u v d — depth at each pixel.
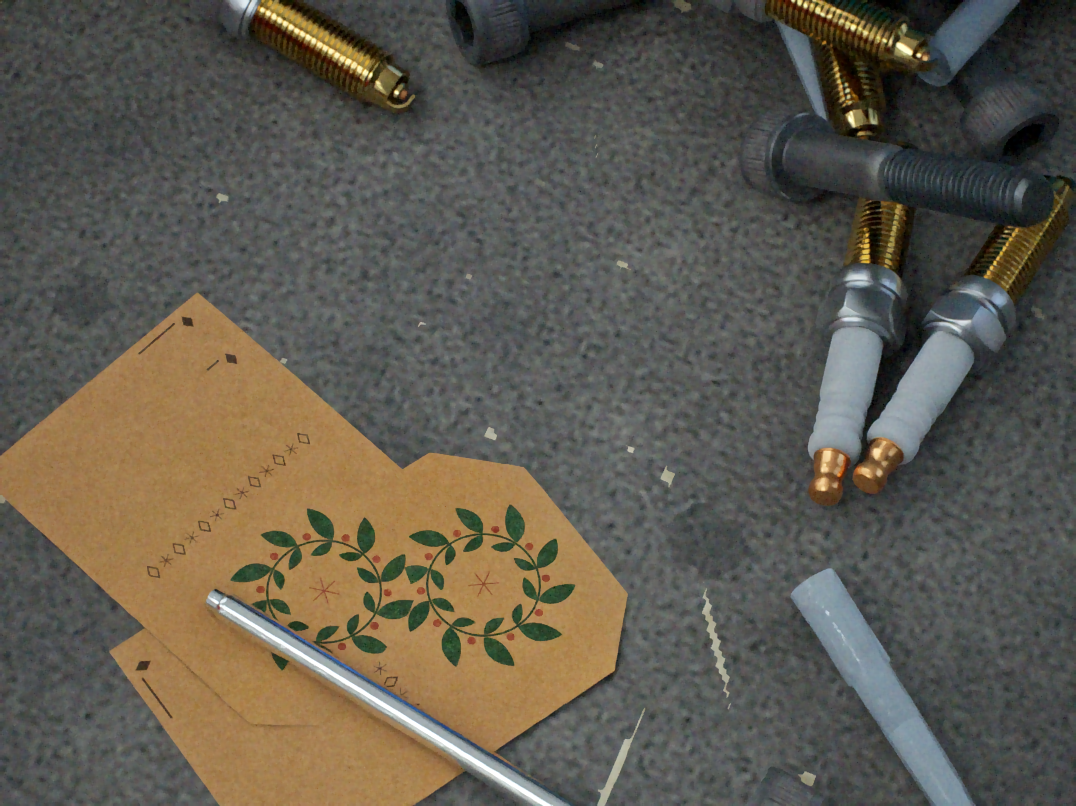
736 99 0.481
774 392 0.454
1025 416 0.455
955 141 0.480
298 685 0.422
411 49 0.481
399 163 0.470
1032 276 0.459
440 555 0.435
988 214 0.419
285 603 0.428
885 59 0.457
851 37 0.458
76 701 0.420
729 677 0.429
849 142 0.448
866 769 0.424
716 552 0.439
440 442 0.445
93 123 0.469
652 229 0.467
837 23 0.459
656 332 0.458
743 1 0.466
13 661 0.422
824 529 0.443
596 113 0.477
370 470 0.441
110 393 0.445
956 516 0.445
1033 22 0.494
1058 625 0.437
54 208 0.461
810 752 0.424
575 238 0.465
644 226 0.467
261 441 0.442
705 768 0.422
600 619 0.431
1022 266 0.456
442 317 0.456
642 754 0.422
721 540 0.440
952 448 0.451
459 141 0.473
